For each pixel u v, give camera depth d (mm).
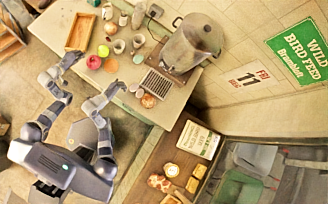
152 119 993
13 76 1232
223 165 2123
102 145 744
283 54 744
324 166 1863
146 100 949
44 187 386
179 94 1112
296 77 815
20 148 424
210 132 1390
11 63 1239
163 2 863
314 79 738
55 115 692
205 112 1988
